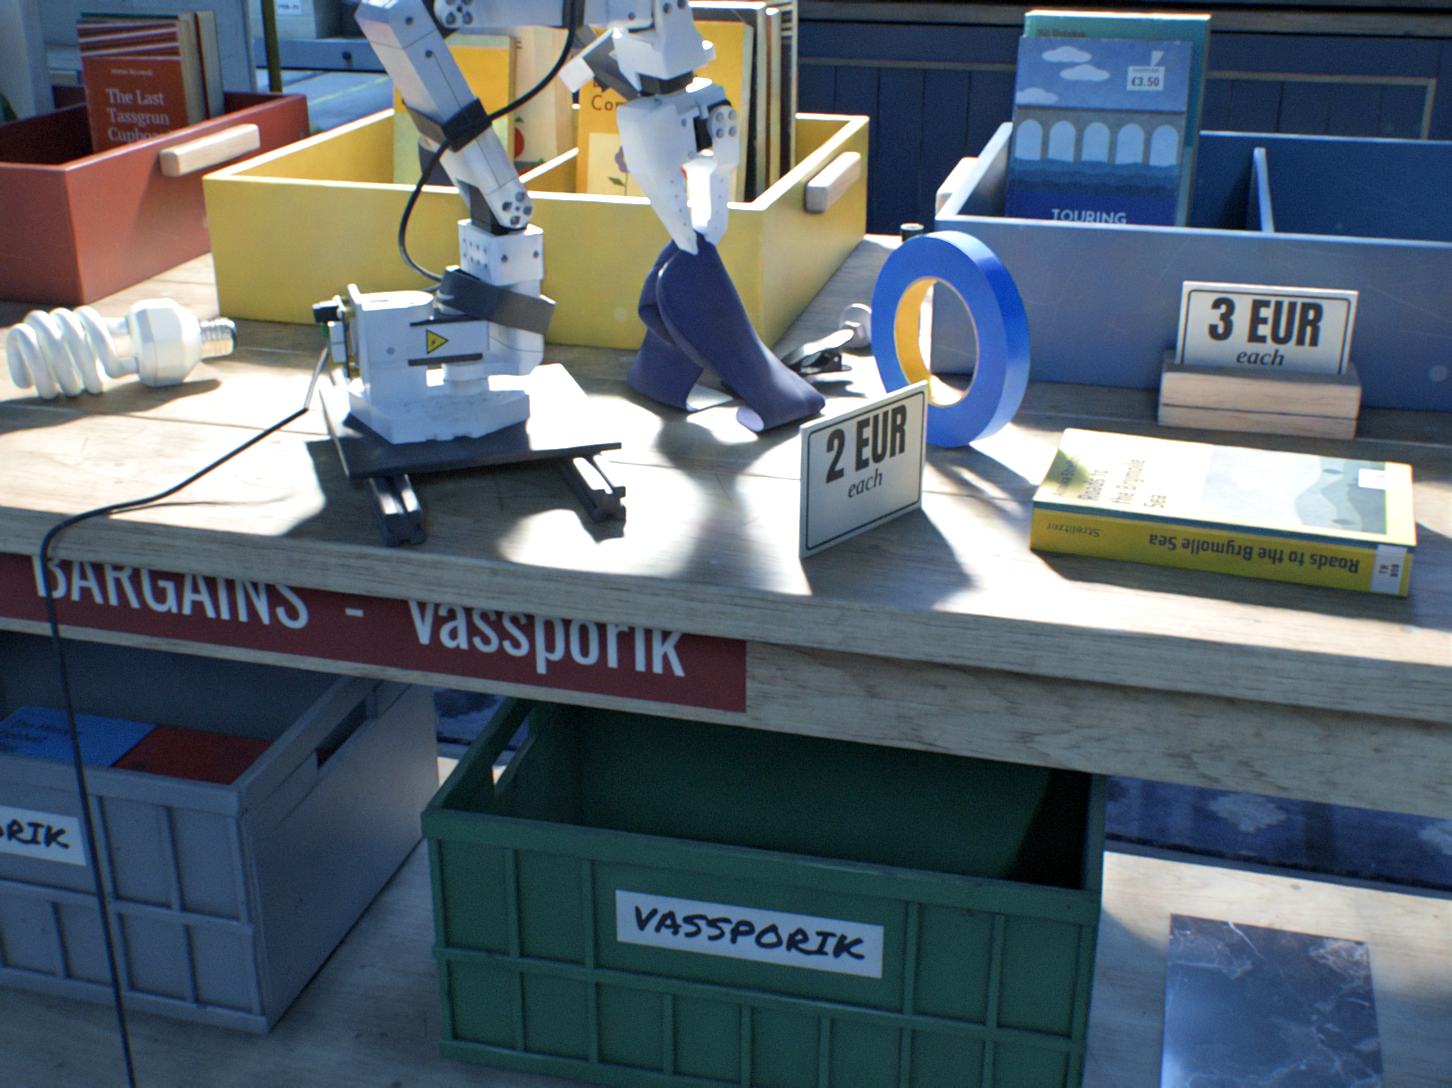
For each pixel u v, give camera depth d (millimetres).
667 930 1275
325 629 1036
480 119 939
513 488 1003
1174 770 923
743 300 1221
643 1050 1325
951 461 1043
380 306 994
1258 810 2089
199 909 1369
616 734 1626
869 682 952
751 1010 1282
